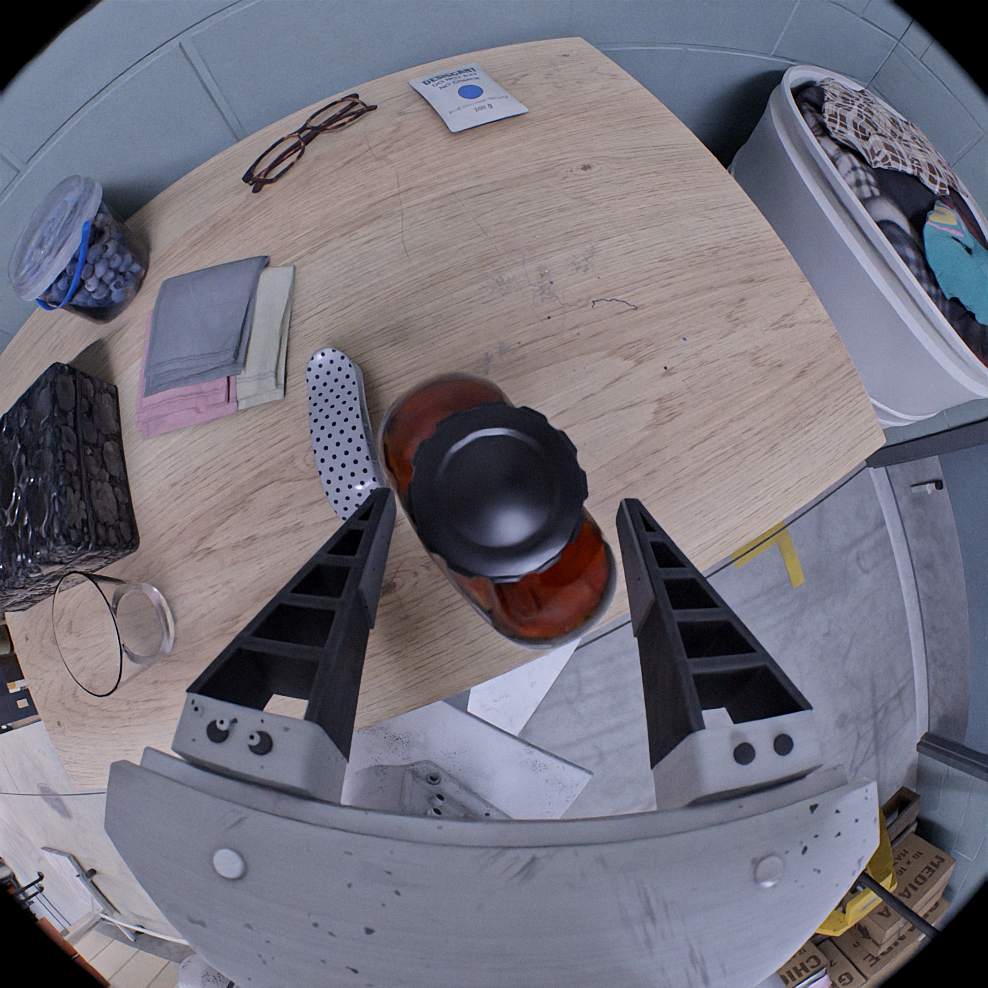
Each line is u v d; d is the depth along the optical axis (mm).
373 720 281
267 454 298
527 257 310
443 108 312
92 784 269
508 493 79
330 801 62
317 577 98
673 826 58
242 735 62
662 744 77
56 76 93
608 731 1086
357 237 314
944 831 699
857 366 476
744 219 315
